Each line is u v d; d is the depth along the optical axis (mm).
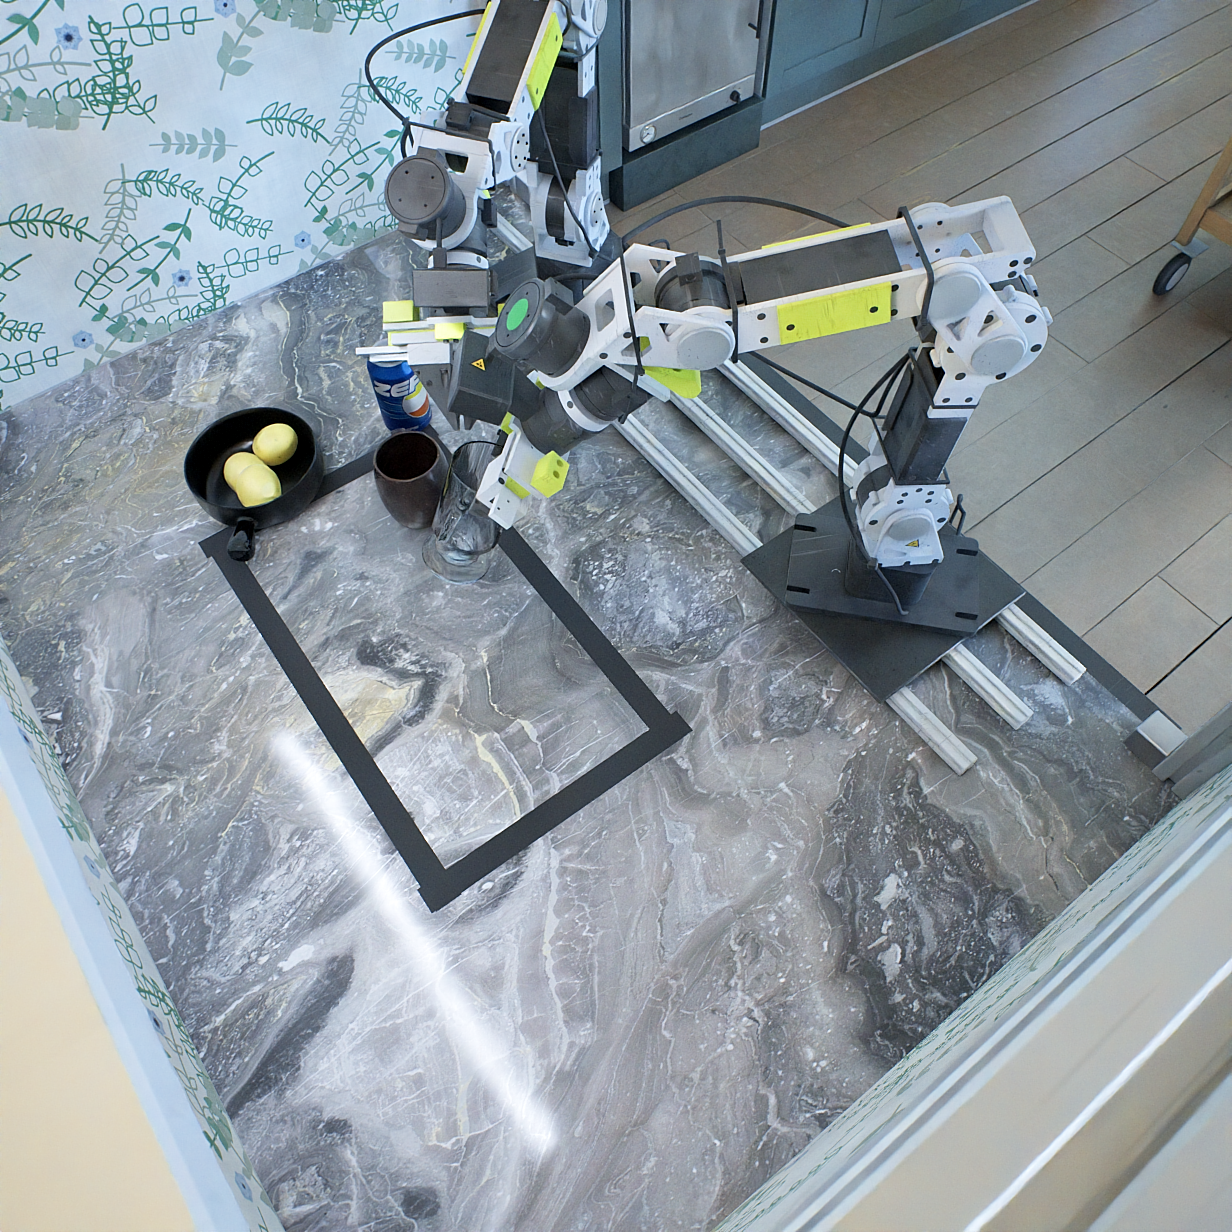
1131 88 3105
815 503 1192
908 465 882
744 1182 818
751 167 2893
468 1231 801
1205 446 2314
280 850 973
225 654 1091
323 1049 876
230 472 1164
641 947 921
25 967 145
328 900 947
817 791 1000
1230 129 2987
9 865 153
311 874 960
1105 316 2549
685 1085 858
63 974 144
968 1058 176
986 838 972
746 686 1063
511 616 1113
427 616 1114
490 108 971
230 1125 837
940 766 1012
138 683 1073
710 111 2735
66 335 1268
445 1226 803
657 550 1158
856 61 3040
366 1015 891
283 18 1157
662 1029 883
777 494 1182
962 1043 621
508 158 924
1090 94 3087
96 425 1273
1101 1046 152
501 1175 823
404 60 1289
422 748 1029
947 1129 146
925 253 702
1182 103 3061
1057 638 1094
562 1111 848
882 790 999
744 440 1246
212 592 1134
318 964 915
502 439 937
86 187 1154
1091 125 2997
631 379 768
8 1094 136
